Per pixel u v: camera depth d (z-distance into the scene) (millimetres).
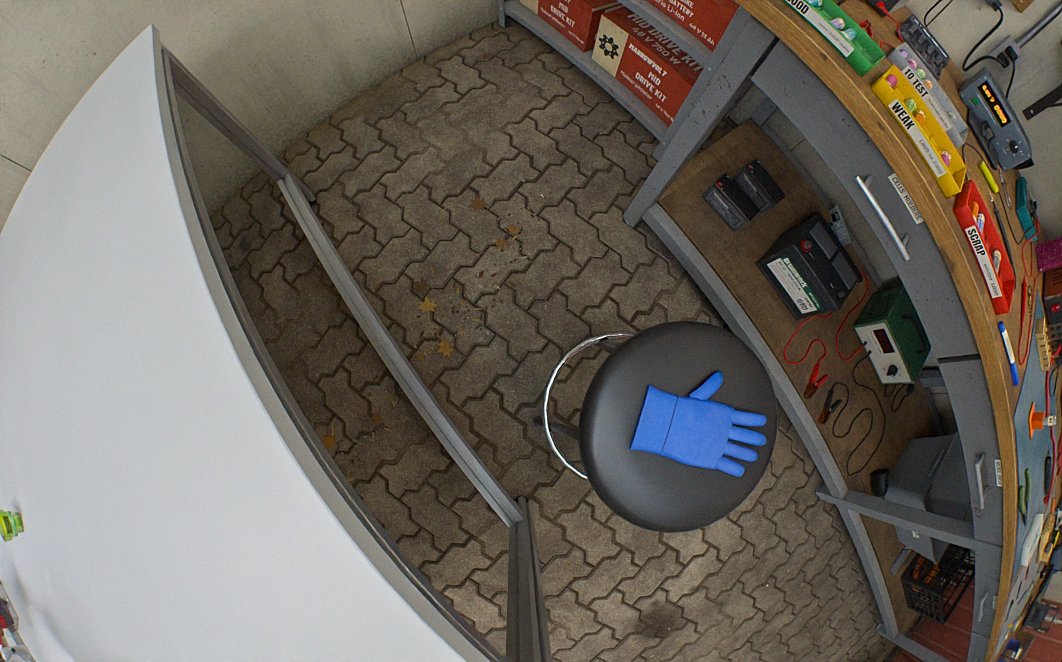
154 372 279
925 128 293
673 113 1061
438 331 1171
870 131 323
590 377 1151
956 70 336
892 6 289
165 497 264
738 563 1064
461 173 1234
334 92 1185
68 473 261
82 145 325
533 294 1183
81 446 267
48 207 312
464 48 1318
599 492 530
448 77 1290
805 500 1087
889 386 976
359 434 1135
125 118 324
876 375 982
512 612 498
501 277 1189
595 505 1102
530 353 1164
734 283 1022
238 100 913
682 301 1178
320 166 1251
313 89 1105
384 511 1100
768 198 968
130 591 244
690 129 680
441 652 250
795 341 1000
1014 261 274
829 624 999
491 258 1196
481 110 1268
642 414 518
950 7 234
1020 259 275
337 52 1029
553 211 1215
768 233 1042
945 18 274
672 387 534
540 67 1294
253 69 857
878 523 911
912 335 829
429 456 1123
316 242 977
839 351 994
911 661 738
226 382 278
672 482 516
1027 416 236
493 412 1139
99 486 261
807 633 1002
